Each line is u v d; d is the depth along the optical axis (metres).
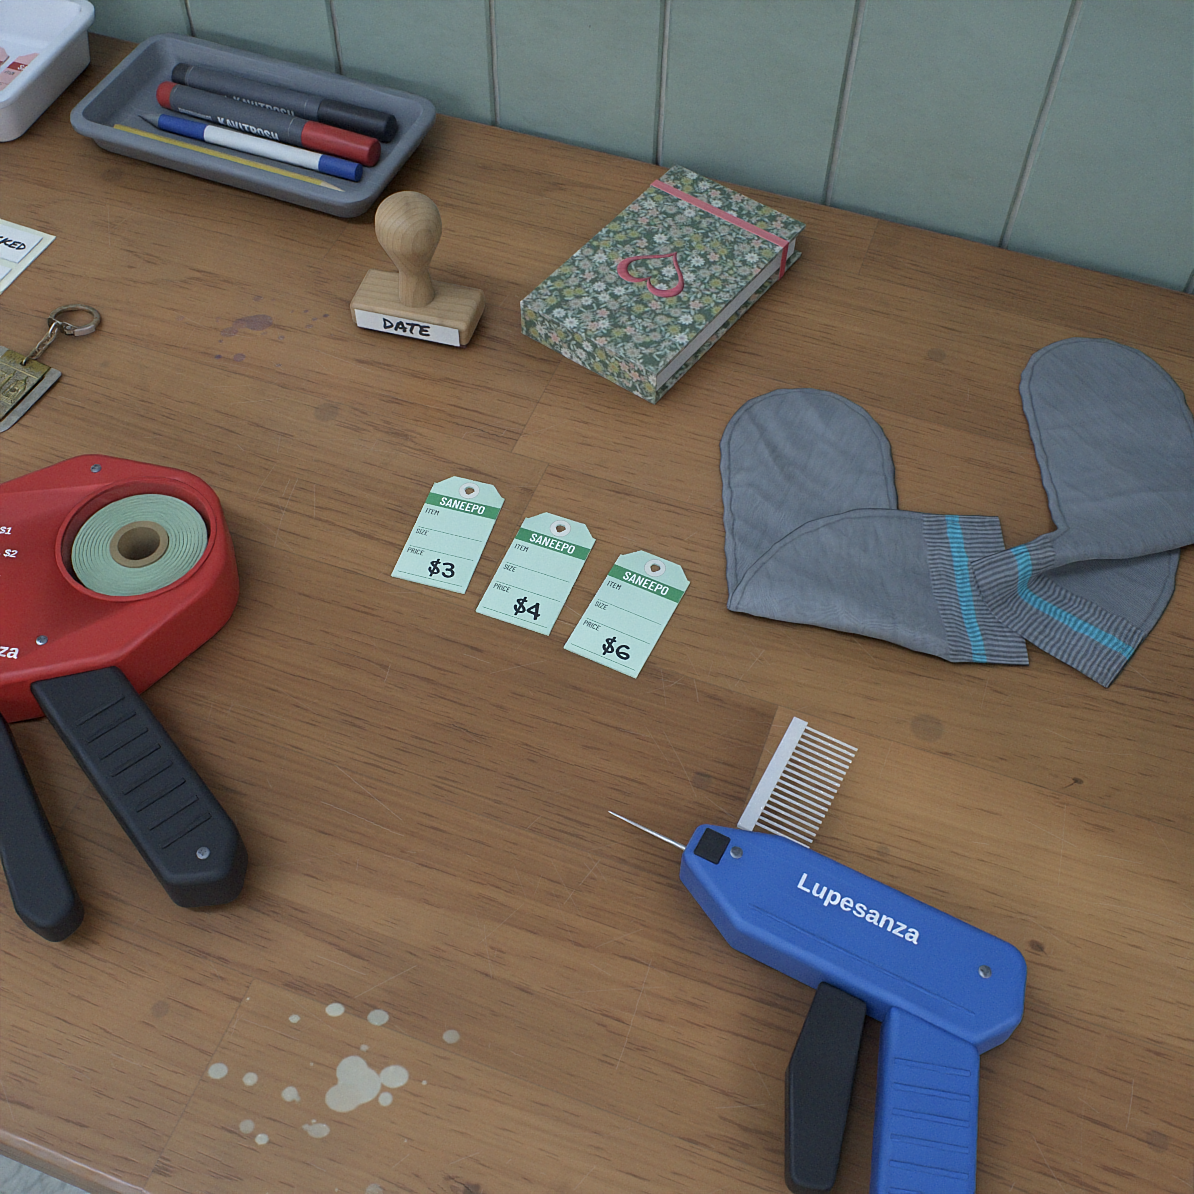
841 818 0.559
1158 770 0.573
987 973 0.496
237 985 0.517
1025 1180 0.479
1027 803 0.563
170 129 0.799
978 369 0.705
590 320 0.692
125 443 0.671
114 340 0.712
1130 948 0.528
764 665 0.601
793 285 0.740
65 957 0.522
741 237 0.728
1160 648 0.608
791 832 0.541
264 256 0.749
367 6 0.801
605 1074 0.499
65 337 0.713
